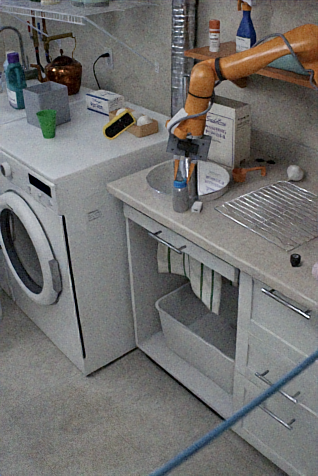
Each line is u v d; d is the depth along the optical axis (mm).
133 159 2114
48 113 2250
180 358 2345
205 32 2210
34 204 2143
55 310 2388
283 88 2004
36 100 2285
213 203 1840
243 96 2179
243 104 2008
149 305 2383
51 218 2055
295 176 1935
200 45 2262
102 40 2806
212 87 1525
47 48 3196
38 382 2401
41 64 3428
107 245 2194
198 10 2193
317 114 1925
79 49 3011
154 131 2234
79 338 2288
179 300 2422
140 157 2133
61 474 1981
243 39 1824
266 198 1857
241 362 1815
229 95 2239
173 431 2150
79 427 2179
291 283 1445
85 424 2192
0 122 2462
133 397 2315
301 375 1593
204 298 2010
